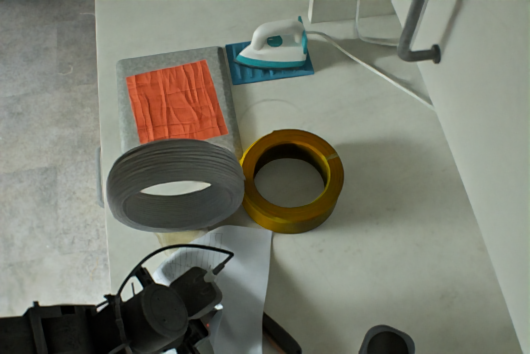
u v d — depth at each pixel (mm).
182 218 895
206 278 646
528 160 397
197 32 1103
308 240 906
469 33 454
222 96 1018
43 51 2025
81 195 1758
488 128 449
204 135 979
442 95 526
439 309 856
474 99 465
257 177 957
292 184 952
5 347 514
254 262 877
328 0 1069
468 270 885
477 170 479
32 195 1755
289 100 1031
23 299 1600
